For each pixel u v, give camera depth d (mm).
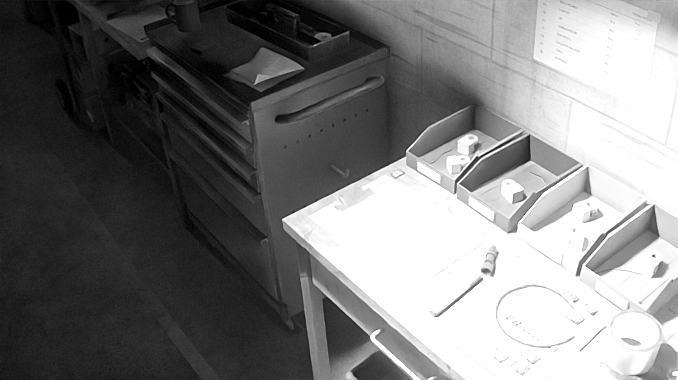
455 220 1532
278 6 2100
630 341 1228
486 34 1668
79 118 3613
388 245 1481
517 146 1645
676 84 1280
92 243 2800
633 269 1370
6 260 2741
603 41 1388
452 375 1229
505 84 1686
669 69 1280
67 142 3443
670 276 1344
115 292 2566
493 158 1607
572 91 1517
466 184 1590
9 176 3236
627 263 1385
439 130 1728
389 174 1685
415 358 1370
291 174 1968
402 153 2180
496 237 1484
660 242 1426
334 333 2357
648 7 1262
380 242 1490
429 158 1721
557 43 1495
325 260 1474
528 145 1672
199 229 2627
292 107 1859
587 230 1475
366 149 2108
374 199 1607
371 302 1377
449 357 1238
